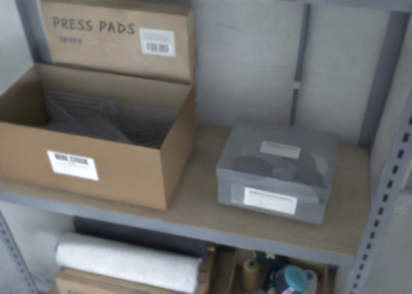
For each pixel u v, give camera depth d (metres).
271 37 1.206
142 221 1.124
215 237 1.097
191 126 1.235
